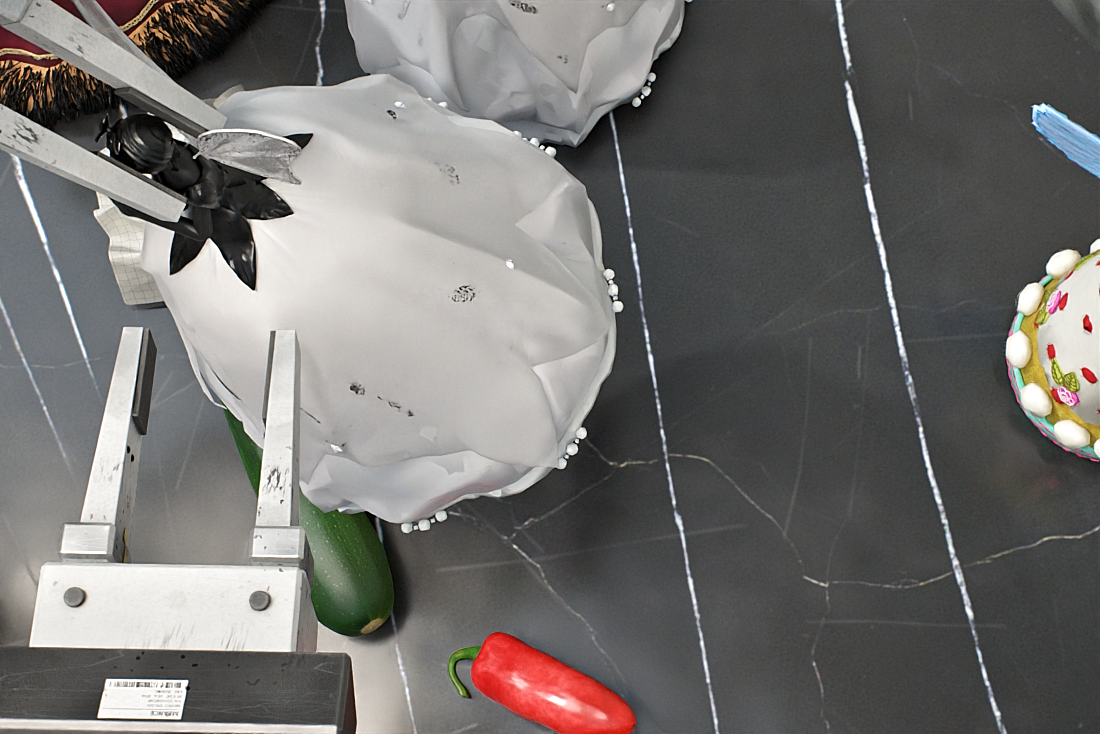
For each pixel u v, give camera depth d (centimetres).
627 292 102.0
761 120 103.9
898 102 103.7
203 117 59.6
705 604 97.8
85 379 102.6
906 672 96.4
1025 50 104.0
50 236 104.7
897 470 98.9
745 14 105.5
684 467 99.5
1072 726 95.2
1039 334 95.8
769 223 102.5
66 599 55.4
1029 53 104.0
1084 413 94.6
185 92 59.1
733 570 98.1
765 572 98.0
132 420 60.3
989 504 98.2
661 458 99.7
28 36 57.8
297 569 56.0
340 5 107.0
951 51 104.2
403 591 98.8
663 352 101.1
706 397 100.4
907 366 100.2
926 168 102.7
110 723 46.8
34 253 104.5
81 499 101.0
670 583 98.1
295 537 57.5
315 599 94.5
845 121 103.6
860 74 104.2
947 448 99.0
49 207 105.1
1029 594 96.9
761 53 104.9
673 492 99.3
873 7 105.1
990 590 97.1
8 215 105.1
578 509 99.3
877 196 102.5
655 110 104.4
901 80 104.0
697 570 98.2
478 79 98.3
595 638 97.7
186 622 55.3
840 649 96.8
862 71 104.3
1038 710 95.5
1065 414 96.0
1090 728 95.2
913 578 97.5
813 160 103.2
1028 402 96.2
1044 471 98.4
